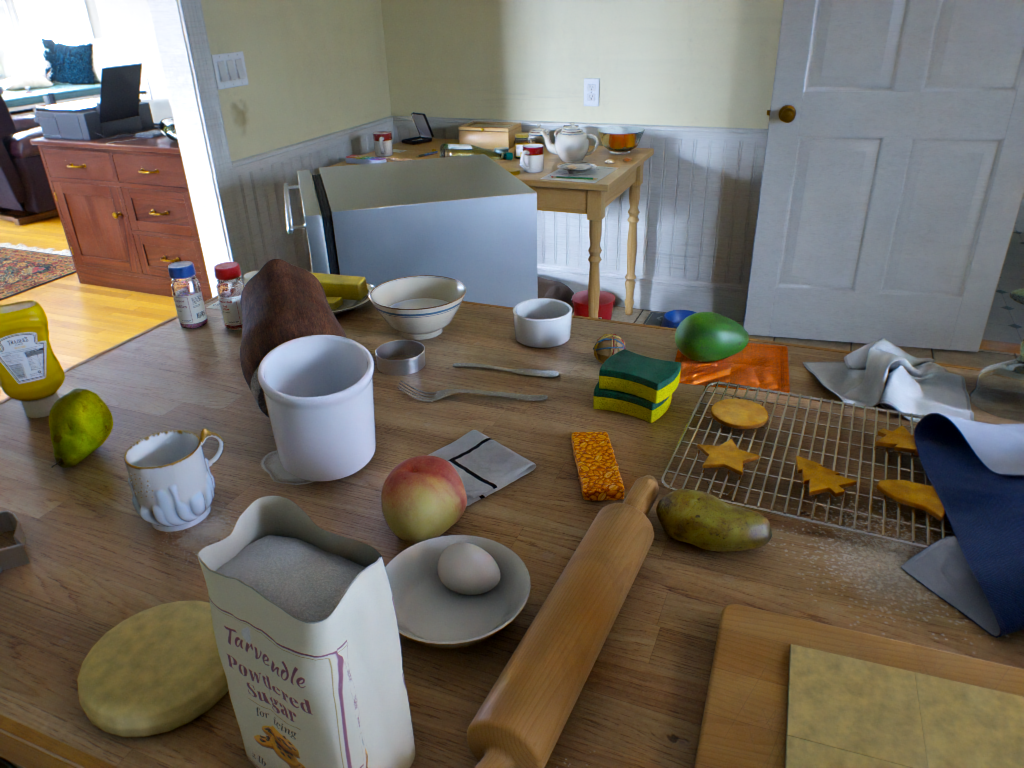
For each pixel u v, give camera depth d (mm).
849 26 2732
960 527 699
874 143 2886
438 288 1230
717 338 1032
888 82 2785
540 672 526
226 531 763
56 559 732
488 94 3521
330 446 799
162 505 741
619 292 3680
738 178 3251
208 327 1239
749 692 546
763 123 3123
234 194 2835
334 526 766
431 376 1058
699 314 1051
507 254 2163
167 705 546
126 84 3845
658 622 638
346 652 427
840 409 946
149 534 762
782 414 939
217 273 1183
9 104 6554
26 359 949
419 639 580
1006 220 2881
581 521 762
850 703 529
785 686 550
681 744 535
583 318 1227
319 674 423
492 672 596
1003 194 2844
